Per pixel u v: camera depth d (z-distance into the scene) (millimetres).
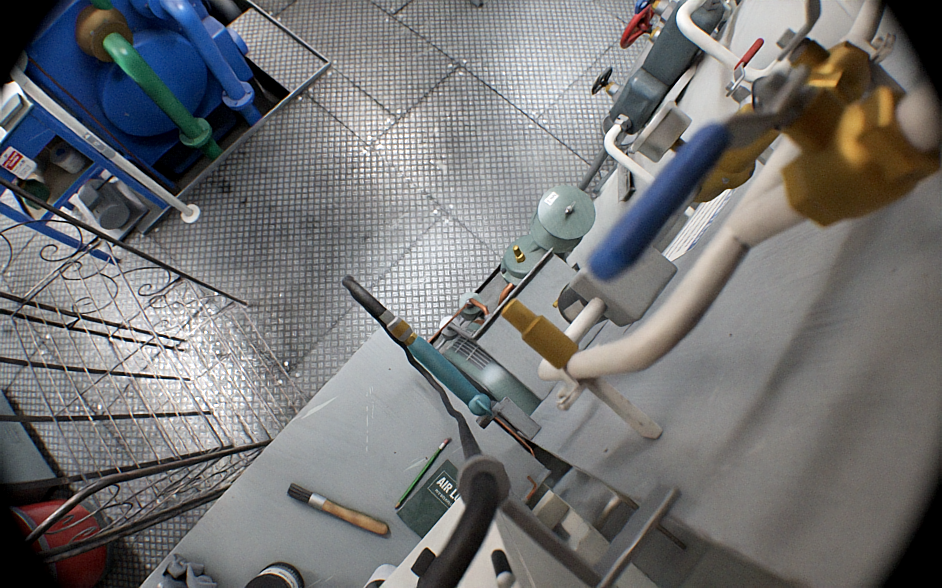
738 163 402
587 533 569
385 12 2263
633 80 908
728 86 487
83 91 1566
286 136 2063
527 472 918
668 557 620
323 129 2079
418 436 925
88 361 1781
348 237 1962
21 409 1710
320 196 2000
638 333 191
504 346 724
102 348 1797
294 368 1823
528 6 2306
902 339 151
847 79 204
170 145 2137
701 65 830
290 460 901
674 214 109
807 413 175
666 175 111
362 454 911
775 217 162
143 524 963
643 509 221
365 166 2044
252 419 1768
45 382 1747
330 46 2191
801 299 247
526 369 717
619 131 992
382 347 963
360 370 950
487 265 1962
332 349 1848
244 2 2263
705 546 571
